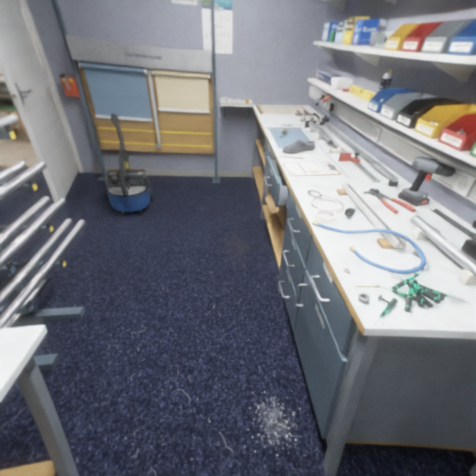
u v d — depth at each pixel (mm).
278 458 1462
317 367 1379
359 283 1084
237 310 2160
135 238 2882
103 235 2907
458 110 1502
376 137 2150
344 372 1145
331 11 3271
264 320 2094
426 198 1589
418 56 1535
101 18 3332
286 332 2018
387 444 1395
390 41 1785
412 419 1301
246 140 4008
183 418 1578
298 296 1663
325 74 2915
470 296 1060
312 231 1387
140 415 1590
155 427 1547
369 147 2361
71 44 3265
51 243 1969
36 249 2699
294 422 1580
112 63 3347
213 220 3216
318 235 1339
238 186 3982
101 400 1651
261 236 2984
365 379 1088
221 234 2990
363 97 2246
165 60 3347
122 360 1829
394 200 1616
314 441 1522
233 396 1667
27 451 1496
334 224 1424
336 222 1440
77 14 3316
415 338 1050
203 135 3846
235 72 3607
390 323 941
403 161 1954
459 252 1161
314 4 3366
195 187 3905
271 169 2132
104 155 4020
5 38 2811
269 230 2755
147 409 1612
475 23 1342
